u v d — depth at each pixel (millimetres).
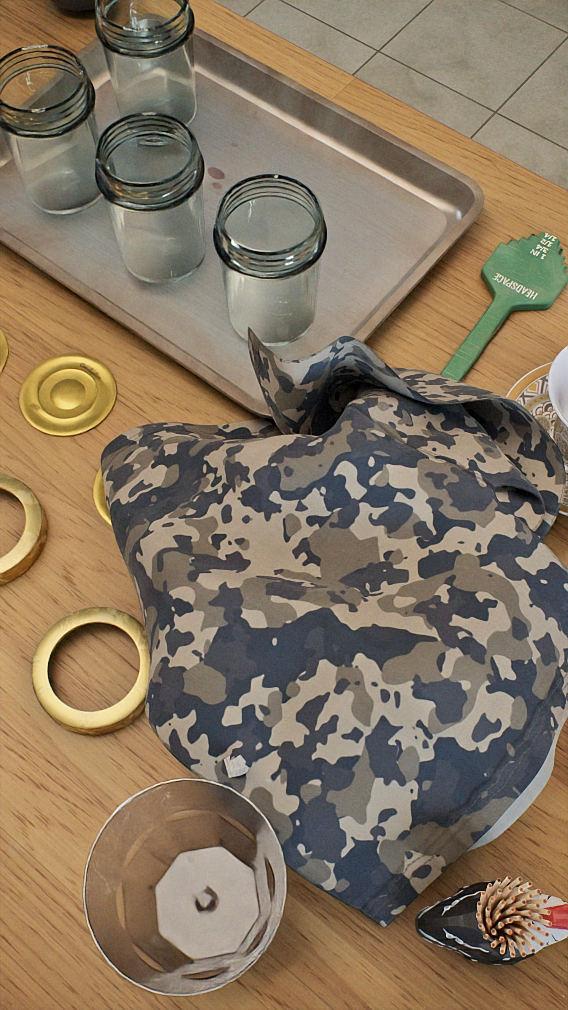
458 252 699
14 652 568
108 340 667
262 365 564
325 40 2131
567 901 506
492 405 585
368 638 464
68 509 609
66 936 500
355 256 696
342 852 462
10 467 623
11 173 734
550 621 491
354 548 513
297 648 474
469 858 516
